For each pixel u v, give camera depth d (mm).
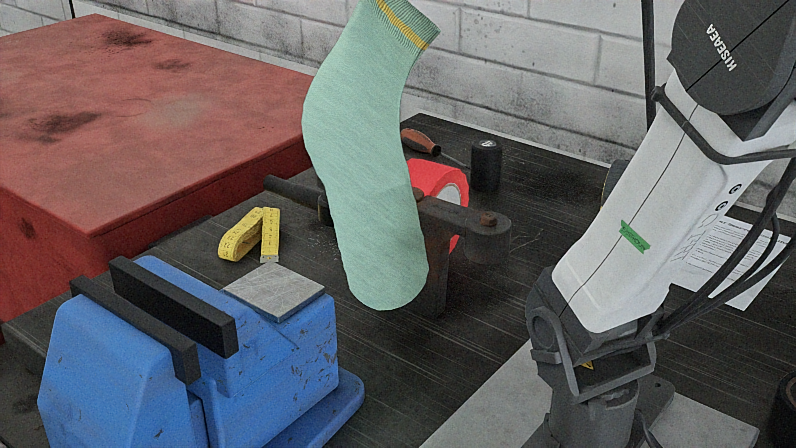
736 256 492
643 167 463
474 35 1179
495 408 665
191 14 1579
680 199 442
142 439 503
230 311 532
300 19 1394
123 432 497
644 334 581
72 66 1418
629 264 494
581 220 966
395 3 606
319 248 912
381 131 664
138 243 988
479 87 1212
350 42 615
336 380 679
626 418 582
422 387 709
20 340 771
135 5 1686
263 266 667
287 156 1156
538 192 1029
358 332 778
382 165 679
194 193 1035
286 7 1404
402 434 660
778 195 447
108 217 948
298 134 1157
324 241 926
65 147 1120
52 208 967
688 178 432
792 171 432
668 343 762
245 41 1510
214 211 1074
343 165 666
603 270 516
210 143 1130
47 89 1319
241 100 1273
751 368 730
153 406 502
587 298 530
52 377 540
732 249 906
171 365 503
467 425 649
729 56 364
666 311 806
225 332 516
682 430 643
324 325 639
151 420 505
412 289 750
